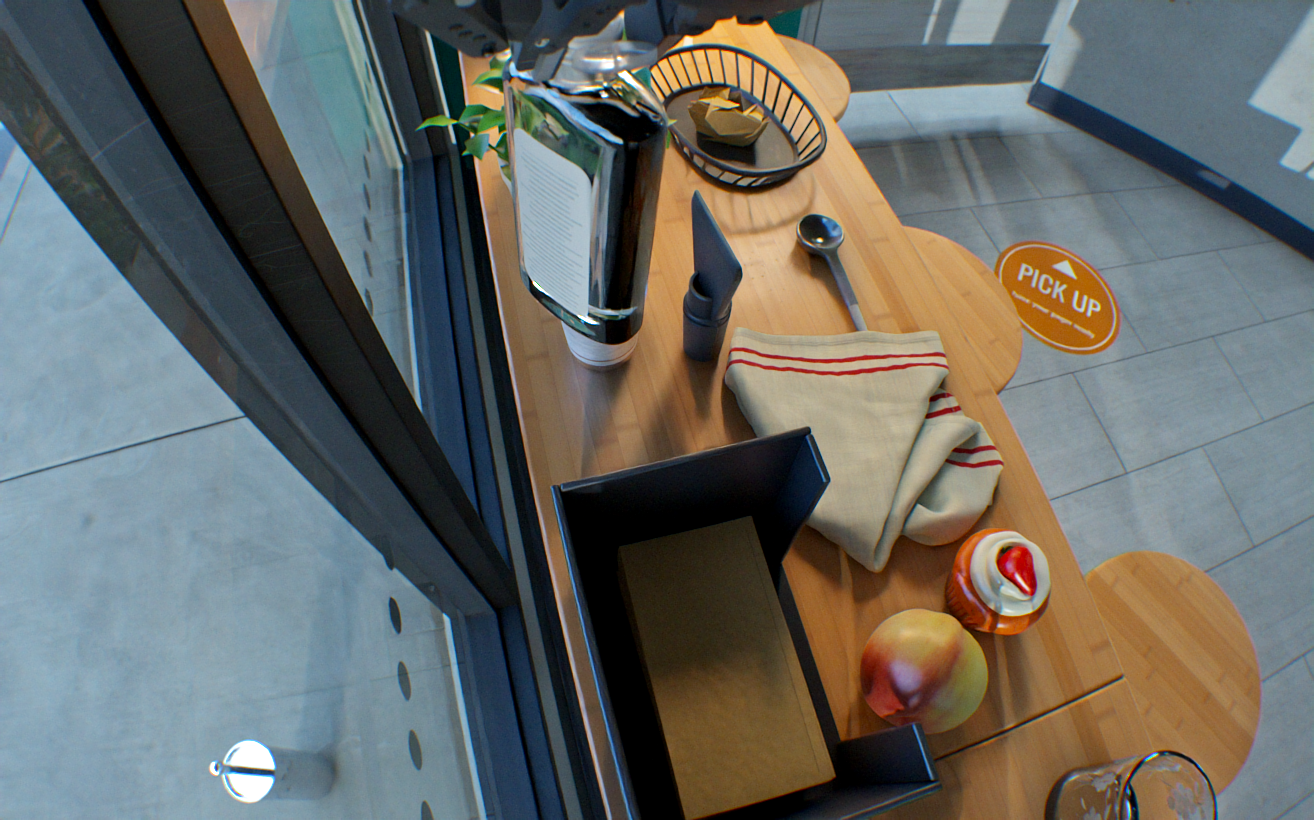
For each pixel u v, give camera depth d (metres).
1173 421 1.622
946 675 0.385
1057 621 0.476
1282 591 1.393
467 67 0.778
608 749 0.438
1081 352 1.717
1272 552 1.443
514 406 1.611
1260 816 1.146
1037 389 1.659
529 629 1.082
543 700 1.031
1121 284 1.842
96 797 1.158
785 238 0.646
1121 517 1.494
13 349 1.699
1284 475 1.547
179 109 0.264
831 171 0.693
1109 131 2.138
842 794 0.380
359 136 2.085
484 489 1.139
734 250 0.637
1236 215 2.036
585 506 0.388
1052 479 1.541
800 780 0.362
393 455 0.579
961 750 0.436
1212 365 1.714
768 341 0.585
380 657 1.340
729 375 0.552
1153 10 1.730
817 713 0.444
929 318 0.605
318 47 2.362
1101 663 0.460
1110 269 1.868
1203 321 1.790
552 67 0.212
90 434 1.566
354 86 2.222
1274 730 1.234
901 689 0.391
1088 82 2.052
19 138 0.241
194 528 1.456
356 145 2.063
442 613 1.091
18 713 1.222
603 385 0.567
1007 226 1.930
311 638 1.352
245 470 1.528
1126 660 0.717
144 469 1.523
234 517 1.472
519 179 0.289
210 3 0.252
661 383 0.569
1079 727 0.438
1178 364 1.711
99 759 1.196
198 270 0.338
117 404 1.610
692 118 0.725
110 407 1.605
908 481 0.500
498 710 0.968
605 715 0.310
